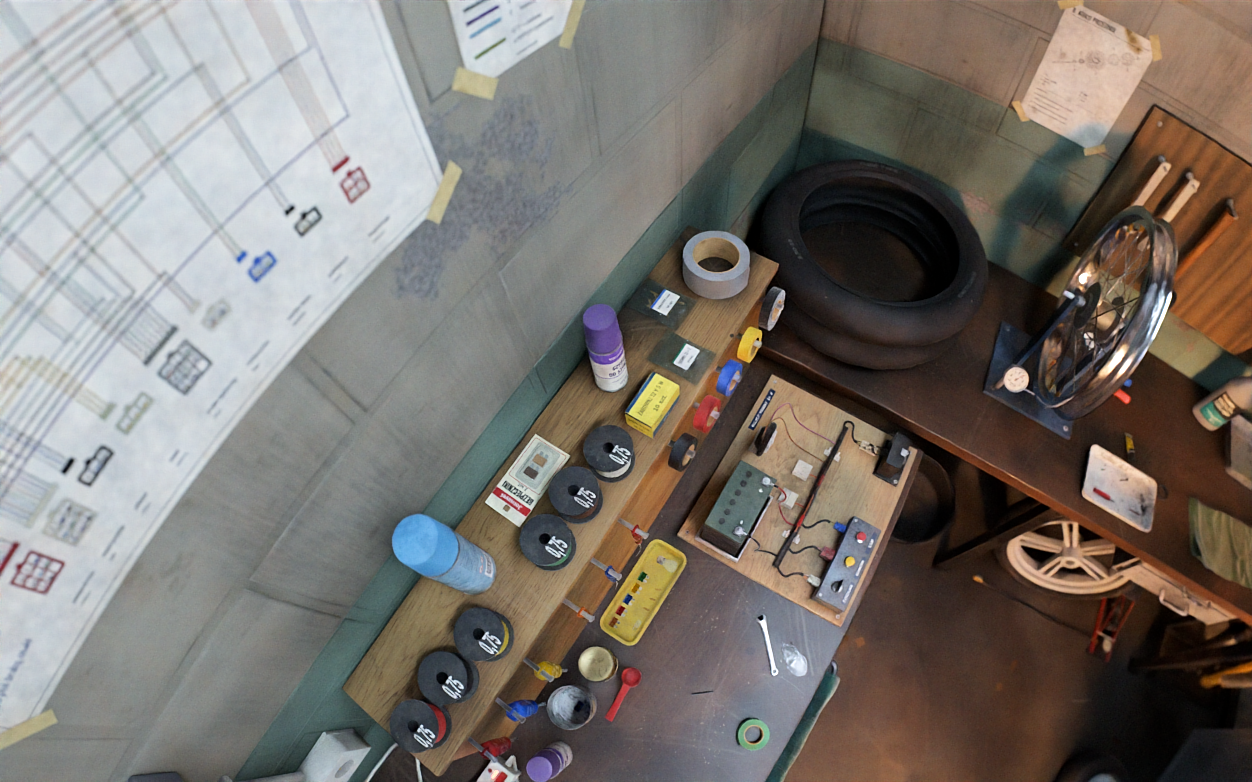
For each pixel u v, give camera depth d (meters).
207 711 0.416
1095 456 1.070
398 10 0.318
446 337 0.553
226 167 0.268
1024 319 1.268
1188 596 0.936
